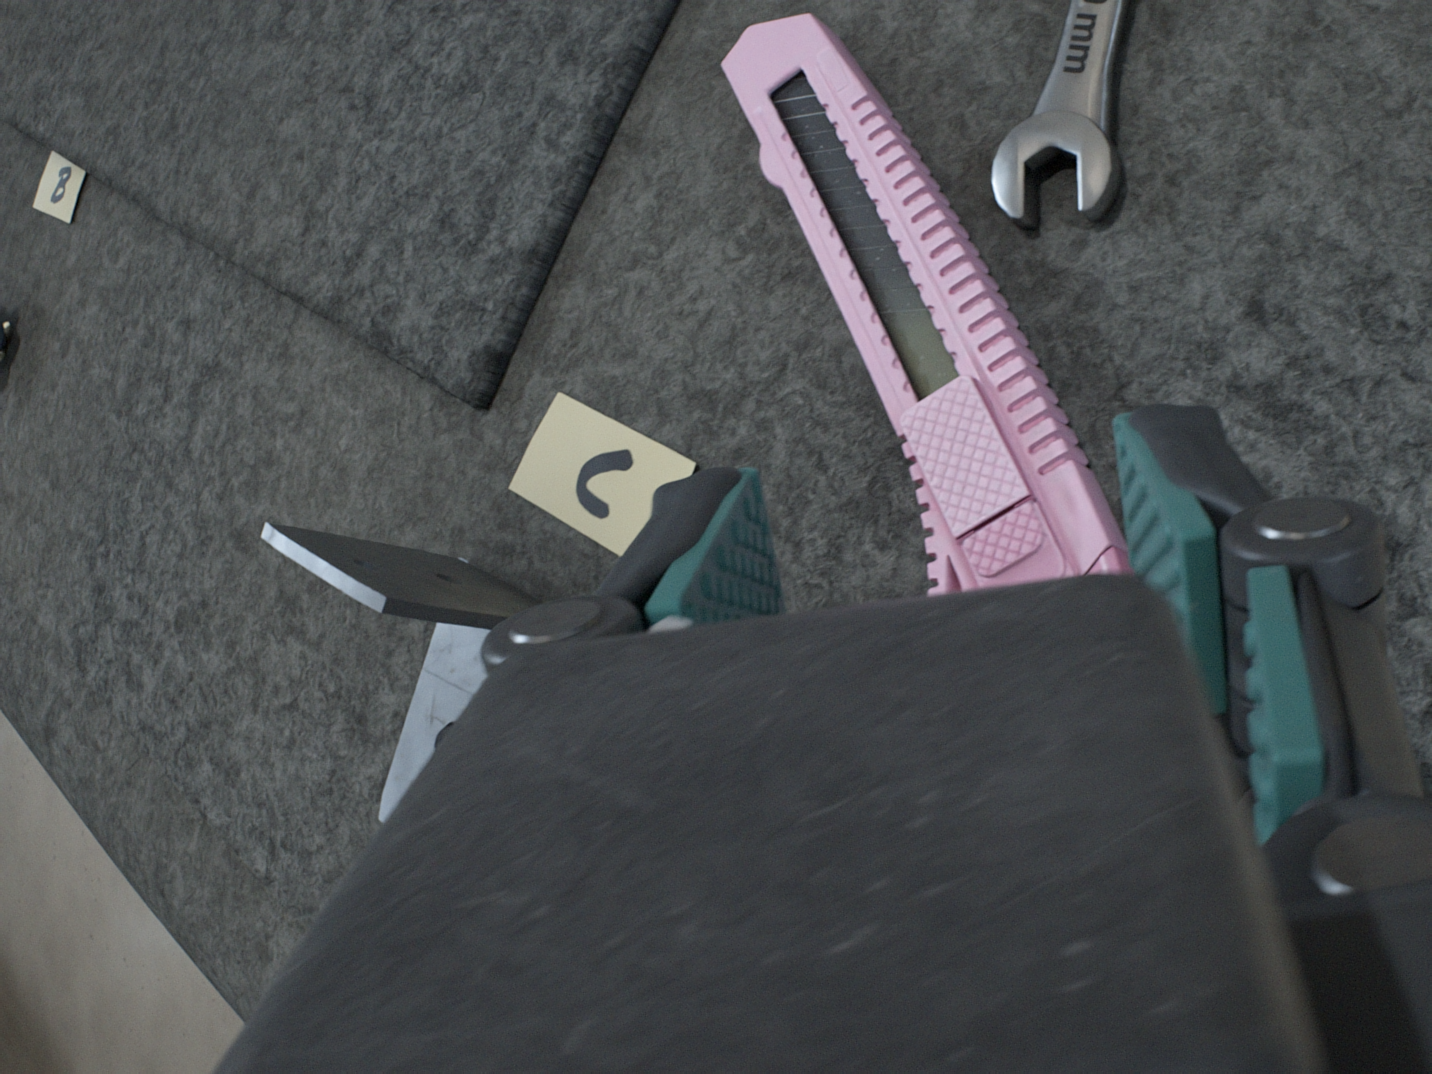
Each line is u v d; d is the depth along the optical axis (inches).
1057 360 9.35
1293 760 3.37
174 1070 65.57
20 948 76.77
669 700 2.15
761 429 10.67
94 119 17.79
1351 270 8.20
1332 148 8.33
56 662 16.54
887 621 2.28
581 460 11.64
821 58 10.21
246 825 13.75
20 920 76.95
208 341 15.28
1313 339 8.32
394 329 12.99
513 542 11.99
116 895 70.06
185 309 15.70
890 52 10.43
